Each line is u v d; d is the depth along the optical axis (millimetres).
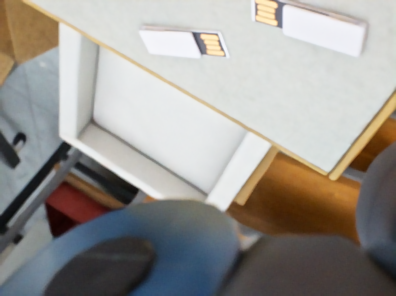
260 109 232
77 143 844
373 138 1318
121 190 2138
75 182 2154
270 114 231
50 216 2316
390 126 1260
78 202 2163
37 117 2403
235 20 201
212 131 712
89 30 254
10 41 932
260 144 597
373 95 194
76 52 651
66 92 738
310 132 227
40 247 3328
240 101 235
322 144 229
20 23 838
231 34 208
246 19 198
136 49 246
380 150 1337
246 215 1504
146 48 242
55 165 2146
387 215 69
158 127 775
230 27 205
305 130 228
